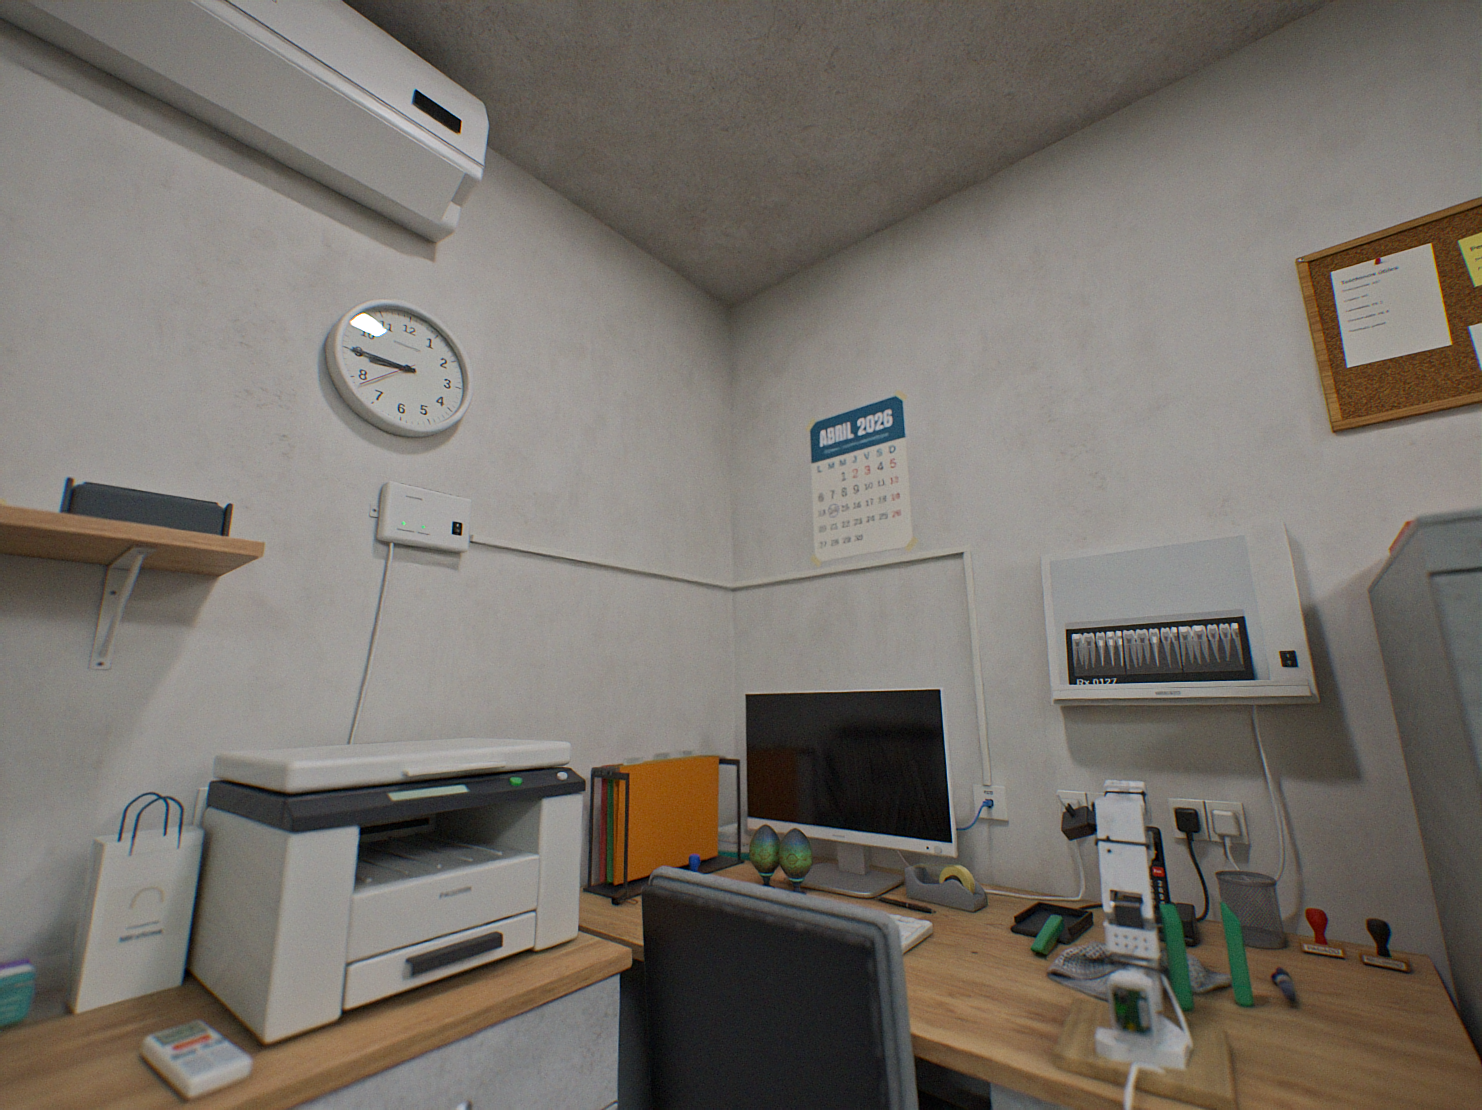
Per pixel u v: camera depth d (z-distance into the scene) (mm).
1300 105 1294
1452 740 677
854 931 802
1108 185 1506
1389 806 1072
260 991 717
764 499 2022
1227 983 914
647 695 1719
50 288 957
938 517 1648
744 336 2185
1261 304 1285
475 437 1445
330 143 1175
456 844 1045
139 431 1010
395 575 1272
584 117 1509
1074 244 1535
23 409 918
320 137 1163
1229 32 1341
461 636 1355
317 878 747
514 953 931
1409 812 1057
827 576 1832
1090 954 965
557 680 1516
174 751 988
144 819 952
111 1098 613
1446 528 636
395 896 808
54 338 953
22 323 930
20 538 804
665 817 1553
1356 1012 839
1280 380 1248
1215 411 1307
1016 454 1547
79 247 988
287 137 1143
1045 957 1029
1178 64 1408
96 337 988
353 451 1246
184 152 1108
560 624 1544
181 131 1109
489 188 1569
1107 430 1428
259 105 1097
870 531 1764
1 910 839
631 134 1556
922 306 1769
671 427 1940
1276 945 1049
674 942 954
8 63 958
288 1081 635
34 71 979
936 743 1366
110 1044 712
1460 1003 959
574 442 1654
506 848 1010
